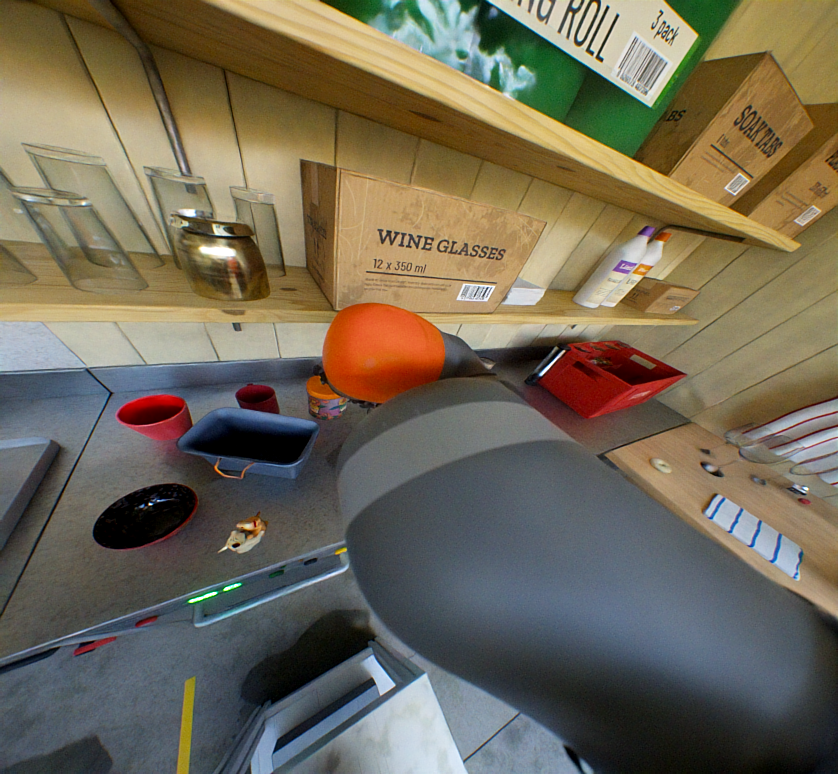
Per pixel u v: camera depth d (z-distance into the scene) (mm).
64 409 595
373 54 229
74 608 363
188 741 731
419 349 235
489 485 91
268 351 733
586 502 89
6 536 401
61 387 600
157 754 708
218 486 528
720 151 449
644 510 93
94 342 561
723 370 1027
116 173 387
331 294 422
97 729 720
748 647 68
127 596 382
